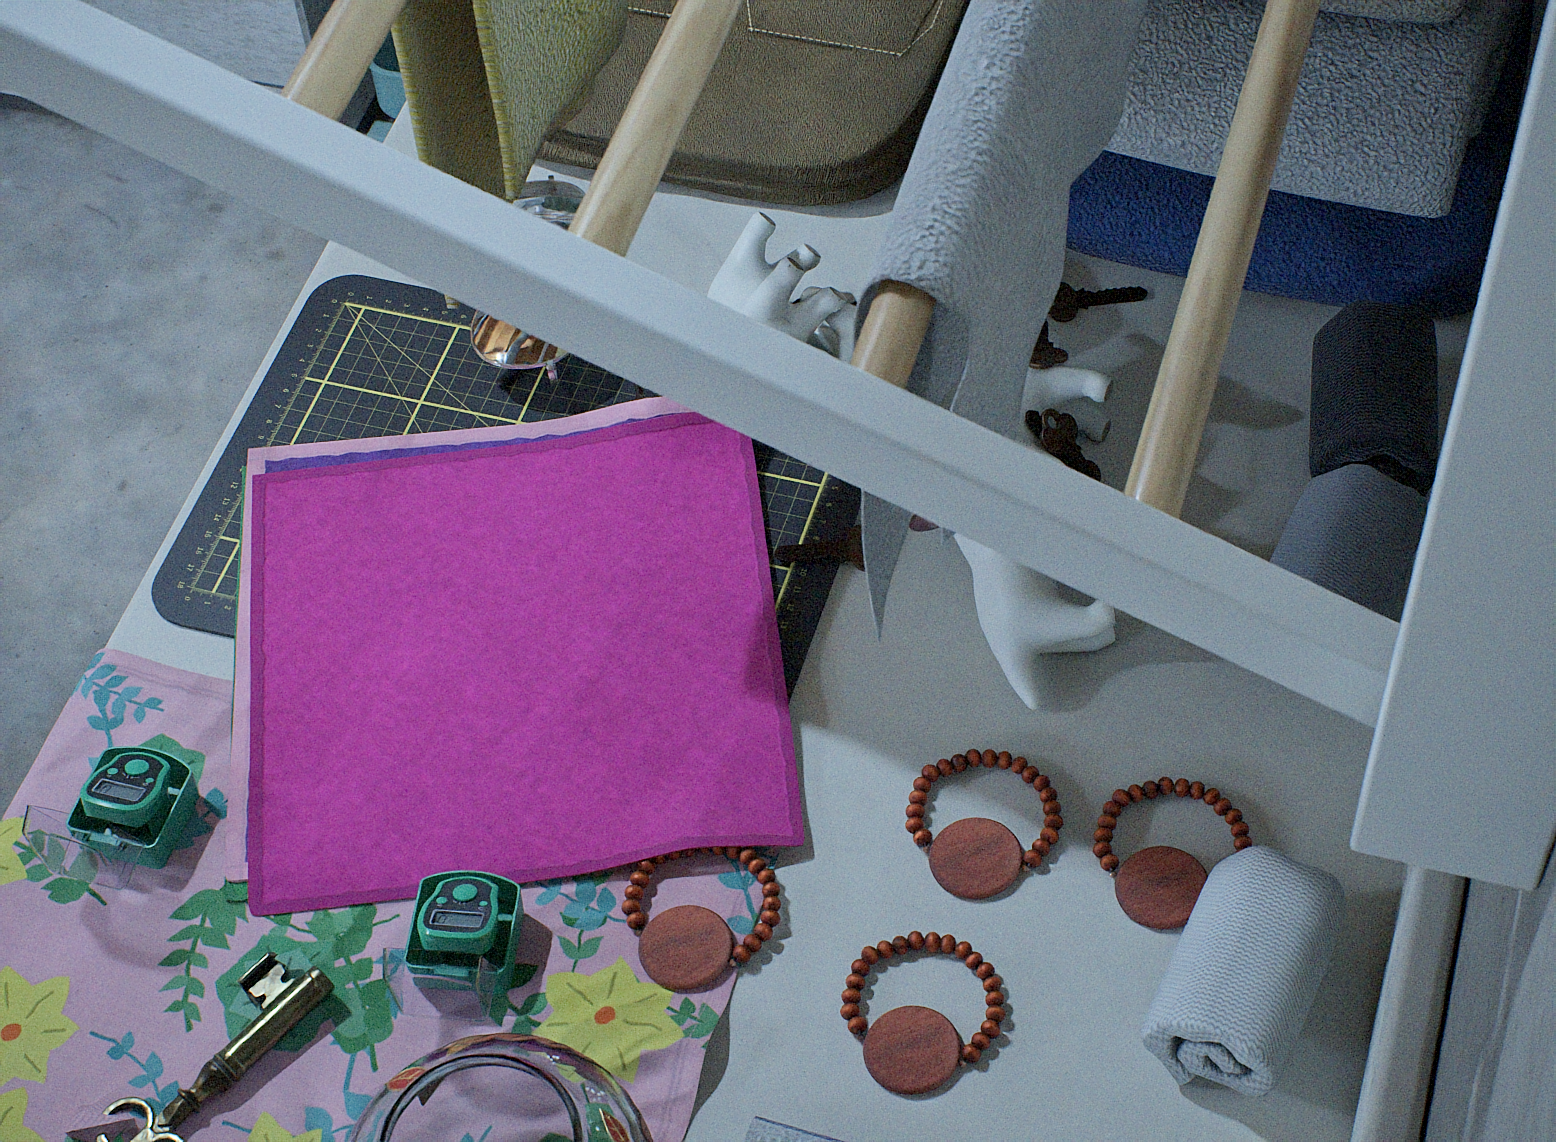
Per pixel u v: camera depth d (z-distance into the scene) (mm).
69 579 2354
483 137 1035
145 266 2580
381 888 1098
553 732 1137
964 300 696
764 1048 1050
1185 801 1108
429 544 1200
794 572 1186
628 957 1076
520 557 1193
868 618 1173
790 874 1097
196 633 1187
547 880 1100
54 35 638
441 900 1063
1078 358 1257
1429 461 1155
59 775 1142
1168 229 1262
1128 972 1062
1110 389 1198
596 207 672
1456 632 613
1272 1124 1020
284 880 1101
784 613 1173
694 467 1218
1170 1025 997
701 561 1186
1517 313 527
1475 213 1238
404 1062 1053
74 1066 1060
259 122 645
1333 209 1249
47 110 2720
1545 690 620
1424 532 595
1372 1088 933
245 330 2523
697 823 1100
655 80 699
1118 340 1263
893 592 1181
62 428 2461
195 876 1110
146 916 1100
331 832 1114
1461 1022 869
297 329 1290
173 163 657
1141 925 1074
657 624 1167
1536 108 485
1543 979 626
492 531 1203
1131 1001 1054
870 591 809
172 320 2535
